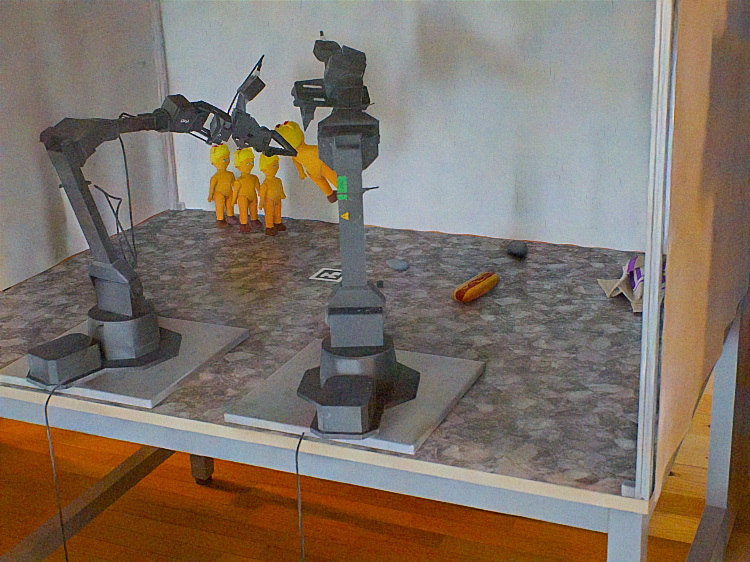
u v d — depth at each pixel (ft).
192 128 7.546
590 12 8.515
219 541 10.319
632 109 8.604
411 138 9.427
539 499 5.853
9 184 8.614
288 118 9.817
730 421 8.870
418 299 8.178
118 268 7.078
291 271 8.827
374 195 9.738
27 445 12.161
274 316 7.982
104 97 9.537
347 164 6.215
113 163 9.736
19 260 8.801
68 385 6.885
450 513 10.605
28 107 8.710
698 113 5.481
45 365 6.861
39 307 8.317
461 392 6.674
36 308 8.301
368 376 6.458
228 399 6.791
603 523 5.749
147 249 9.458
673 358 5.713
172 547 10.257
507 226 9.318
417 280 8.538
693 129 5.432
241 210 9.750
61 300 8.433
